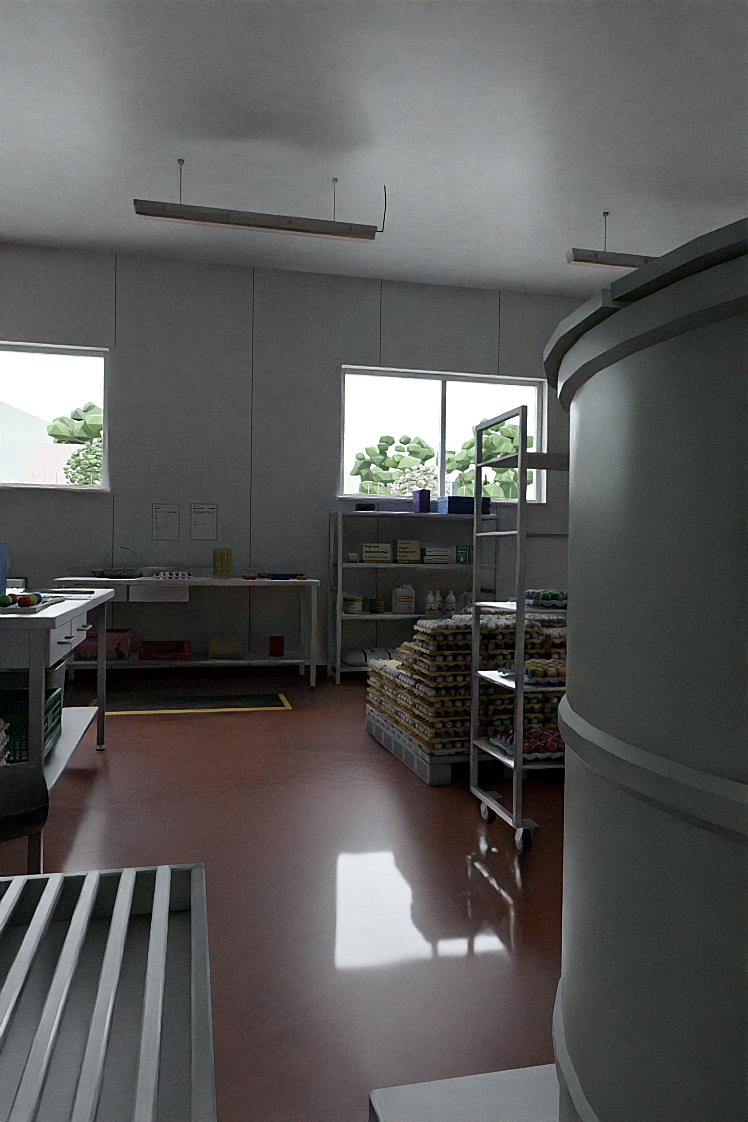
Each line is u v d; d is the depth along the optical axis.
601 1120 0.400
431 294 7.218
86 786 3.614
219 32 3.778
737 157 4.880
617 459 0.391
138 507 6.658
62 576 6.529
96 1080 0.416
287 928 2.266
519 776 2.755
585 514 0.436
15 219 5.938
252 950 2.137
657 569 0.357
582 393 0.446
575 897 0.446
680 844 0.340
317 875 2.644
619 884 0.384
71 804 3.353
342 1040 1.746
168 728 4.836
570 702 0.469
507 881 2.617
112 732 4.707
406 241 6.250
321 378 6.997
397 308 7.147
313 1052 1.702
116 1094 0.469
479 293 7.323
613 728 0.392
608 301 0.375
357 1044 1.732
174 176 5.227
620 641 0.386
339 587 6.570
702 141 4.699
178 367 6.718
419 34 3.772
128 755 4.178
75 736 3.572
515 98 4.287
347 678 6.910
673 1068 0.343
